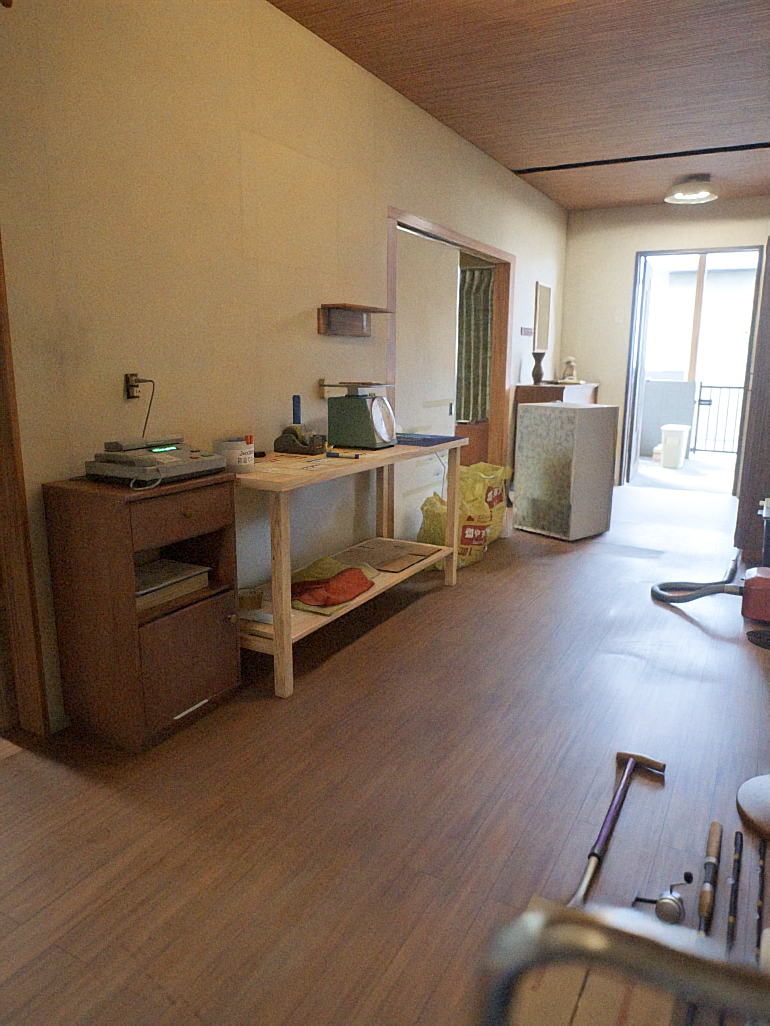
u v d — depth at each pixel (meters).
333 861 1.648
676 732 2.237
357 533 3.713
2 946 1.391
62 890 1.544
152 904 1.509
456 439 3.456
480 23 2.827
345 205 3.280
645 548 4.441
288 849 1.687
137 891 1.545
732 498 6.102
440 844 1.710
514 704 2.414
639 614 3.282
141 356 2.334
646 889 1.566
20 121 1.881
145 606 2.099
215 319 2.618
